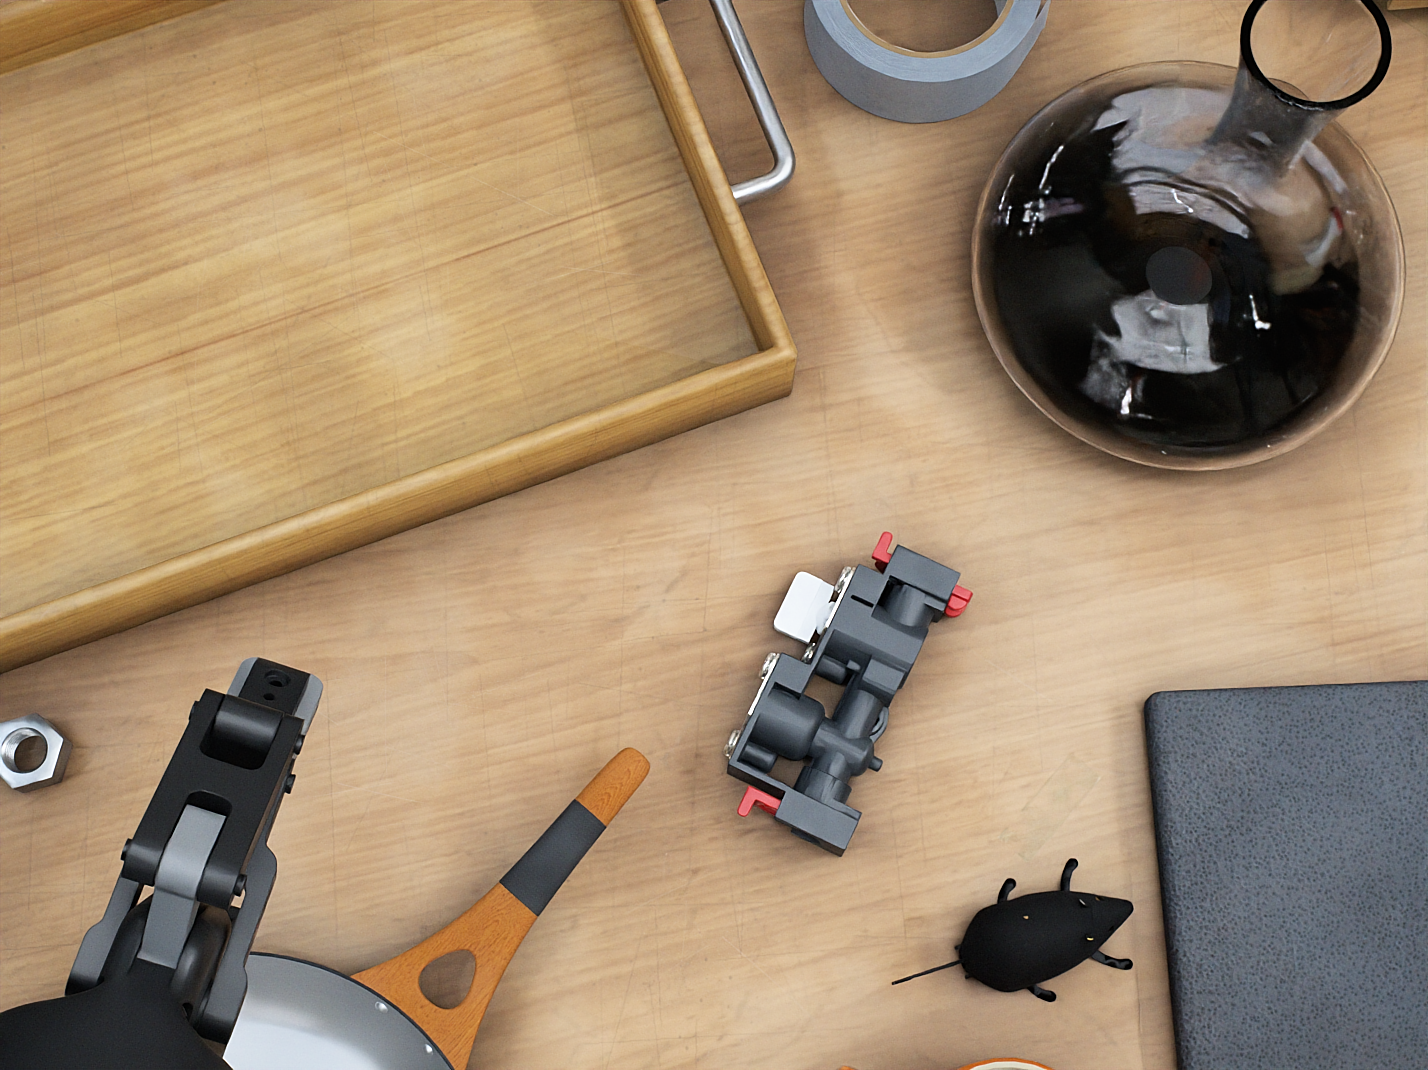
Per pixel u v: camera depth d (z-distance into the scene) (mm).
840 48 1031
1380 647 1003
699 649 1002
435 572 1011
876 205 1057
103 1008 477
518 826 981
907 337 1040
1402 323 1043
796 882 975
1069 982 964
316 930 969
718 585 1009
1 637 948
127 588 953
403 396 1023
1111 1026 959
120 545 1004
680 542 1015
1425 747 971
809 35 1067
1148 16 1083
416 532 1015
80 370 1026
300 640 1002
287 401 1022
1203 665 1000
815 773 963
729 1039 958
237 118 1058
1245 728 973
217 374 1025
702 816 982
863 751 966
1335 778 967
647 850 978
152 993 484
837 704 995
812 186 1060
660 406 976
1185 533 1016
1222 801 965
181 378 1025
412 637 1003
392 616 1005
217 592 998
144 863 477
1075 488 1022
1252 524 1017
